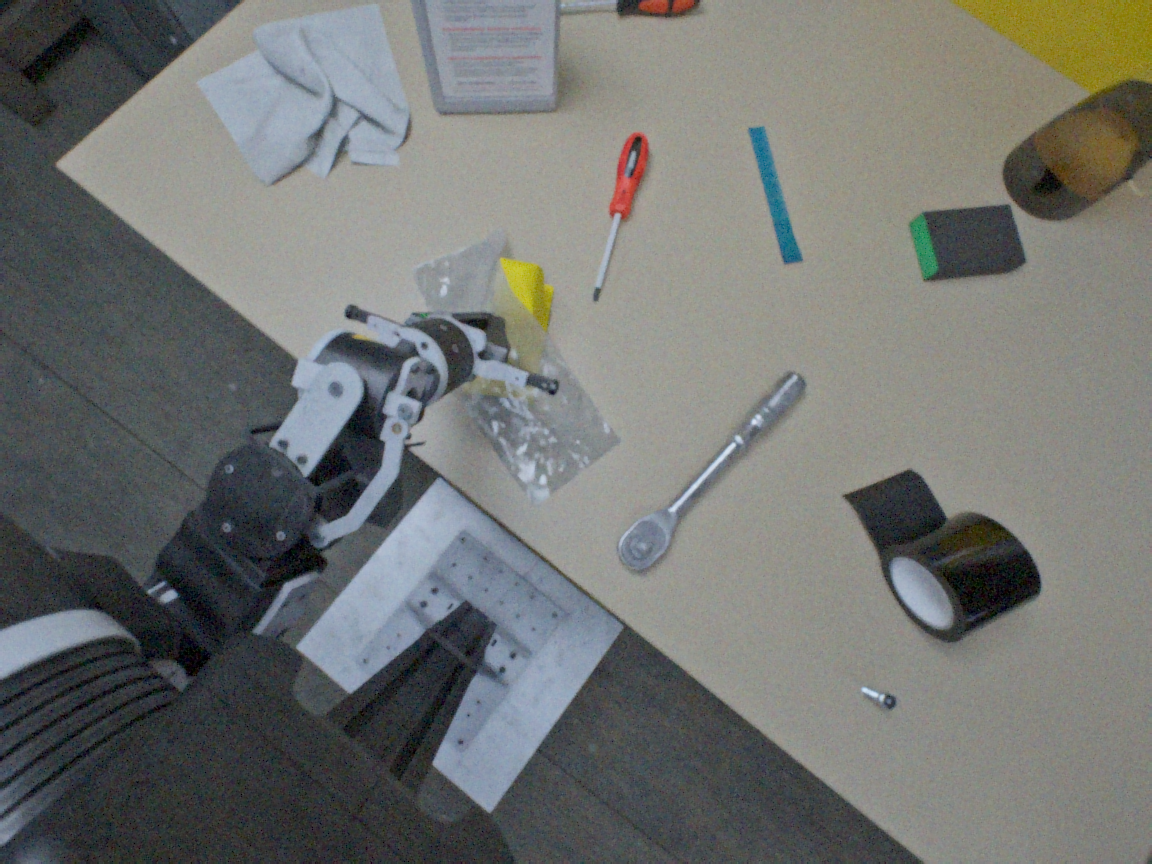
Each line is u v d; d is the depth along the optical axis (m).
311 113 0.603
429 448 0.561
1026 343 0.618
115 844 0.119
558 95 0.649
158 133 0.613
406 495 1.341
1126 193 0.663
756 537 0.561
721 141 0.648
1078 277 0.638
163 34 1.091
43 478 1.305
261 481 0.314
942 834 0.516
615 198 0.604
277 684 0.218
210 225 0.595
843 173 0.648
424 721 0.378
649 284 0.608
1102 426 0.604
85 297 1.394
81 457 1.319
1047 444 0.596
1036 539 0.576
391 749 0.294
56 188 1.446
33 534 1.280
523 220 0.615
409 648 0.457
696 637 0.539
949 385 0.604
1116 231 0.652
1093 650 0.557
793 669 0.538
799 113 0.661
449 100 0.613
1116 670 0.554
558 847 1.212
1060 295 0.632
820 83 0.671
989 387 0.606
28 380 1.347
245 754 0.171
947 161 0.659
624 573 0.547
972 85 0.682
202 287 1.415
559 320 0.595
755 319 0.607
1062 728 0.540
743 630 0.543
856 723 0.531
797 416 0.588
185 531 0.338
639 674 1.290
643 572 0.548
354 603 0.842
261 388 1.373
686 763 1.258
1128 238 0.651
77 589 0.218
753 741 1.275
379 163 0.618
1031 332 0.621
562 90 0.650
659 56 0.666
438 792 1.221
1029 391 0.607
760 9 0.688
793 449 0.581
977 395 0.603
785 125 0.657
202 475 1.325
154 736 0.153
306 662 1.258
